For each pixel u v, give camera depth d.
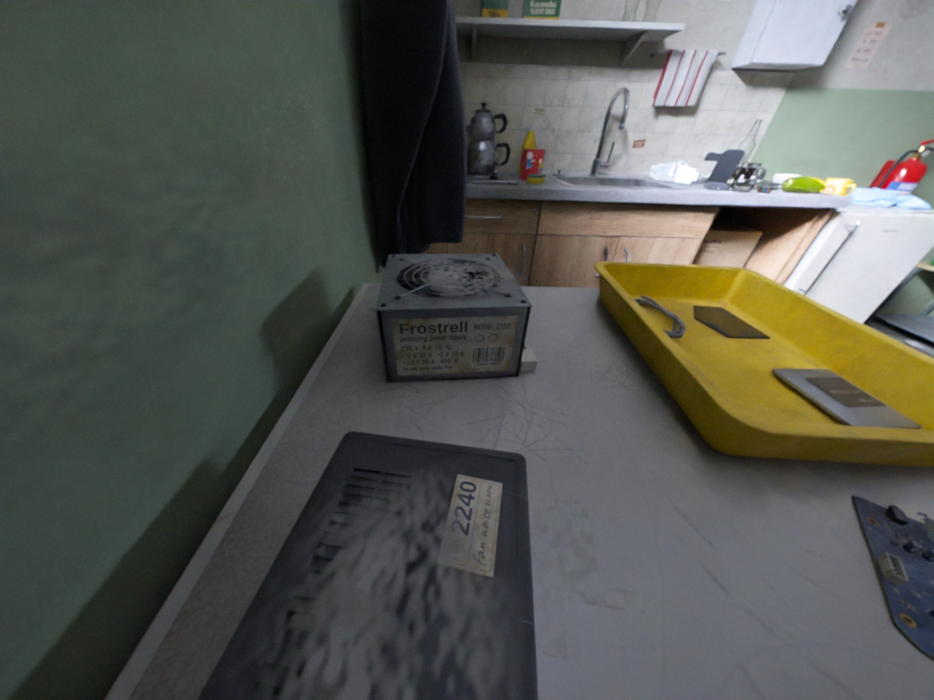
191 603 0.166
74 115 0.140
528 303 0.282
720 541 0.198
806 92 1.519
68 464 0.140
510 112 1.561
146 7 0.171
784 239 1.466
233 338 0.244
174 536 0.195
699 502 0.219
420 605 0.138
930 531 0.203
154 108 0.177
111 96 0.155
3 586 0.120
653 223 1.341
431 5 0.443
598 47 1.428
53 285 0.134
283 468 0.234
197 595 0.169
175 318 0.193
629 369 0.344
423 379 0.316
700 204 1.296
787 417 0.283
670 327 0.414
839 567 0.188
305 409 0.284
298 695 0.115
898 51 1.433
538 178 1.321
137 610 0.173
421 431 0.266
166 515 0.189
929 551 0.189
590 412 0.289
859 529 0.207
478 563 0.152
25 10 0.123
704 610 0.169
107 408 0.156
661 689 0.144
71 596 0.142
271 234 0.291
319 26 0.383
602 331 0.411
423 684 0.118
